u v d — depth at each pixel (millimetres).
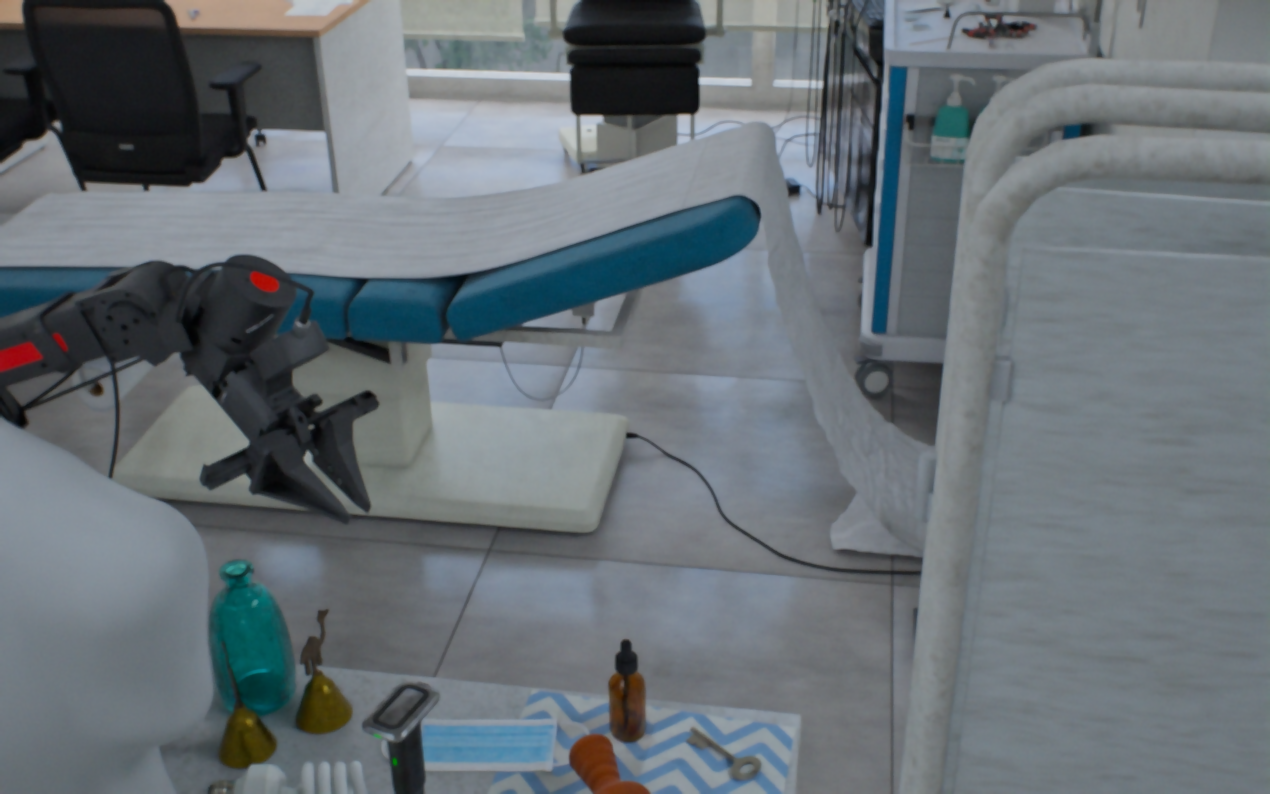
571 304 2903
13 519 975
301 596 3115
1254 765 850
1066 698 849
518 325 3132
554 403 3867
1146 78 793
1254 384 731
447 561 3221
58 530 981
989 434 873
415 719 1173
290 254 3211
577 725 1432
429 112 6221
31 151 5792
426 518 3325
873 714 2743
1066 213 794
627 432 3625
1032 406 759
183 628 1022
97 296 1119
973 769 889
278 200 3523
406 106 5525
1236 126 742
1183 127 751
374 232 3330
